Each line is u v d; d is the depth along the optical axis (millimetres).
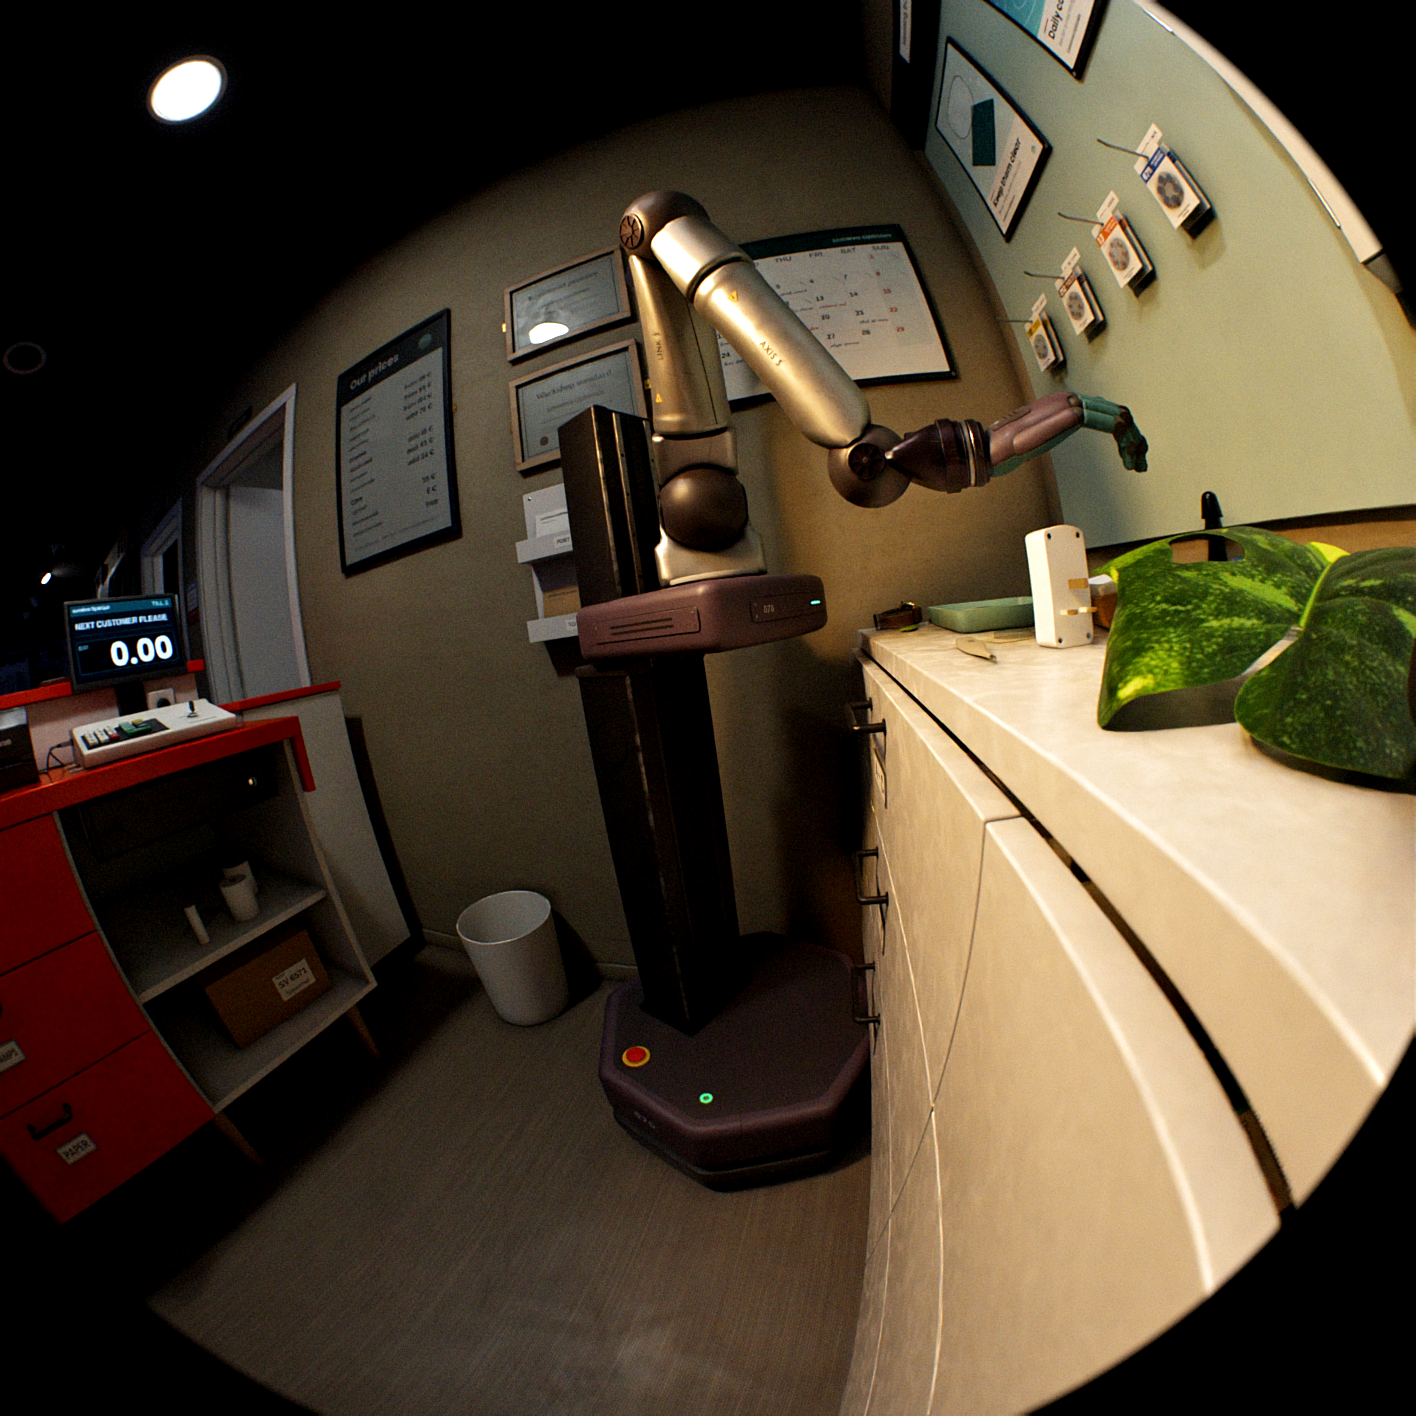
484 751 1201
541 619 1034
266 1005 638
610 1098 626
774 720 984
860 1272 298
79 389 784
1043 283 480
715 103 752
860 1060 574
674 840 698
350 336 1178
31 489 998
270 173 561
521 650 1126
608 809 732
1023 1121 78
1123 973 67
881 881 531
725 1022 722
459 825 1270
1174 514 379
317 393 1245
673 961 700
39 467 932
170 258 610
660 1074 617
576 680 1095
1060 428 263
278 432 1445
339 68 328
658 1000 756
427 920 1395
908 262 736
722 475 566
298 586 1355
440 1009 1069
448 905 1347
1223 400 231
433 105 590
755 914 1057
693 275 363
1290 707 68
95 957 292
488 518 1104
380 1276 257
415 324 1098
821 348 357
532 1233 430
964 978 172
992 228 535
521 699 1145
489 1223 440
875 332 793
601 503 642
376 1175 495
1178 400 306
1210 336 209
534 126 779
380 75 414
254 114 323
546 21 397
